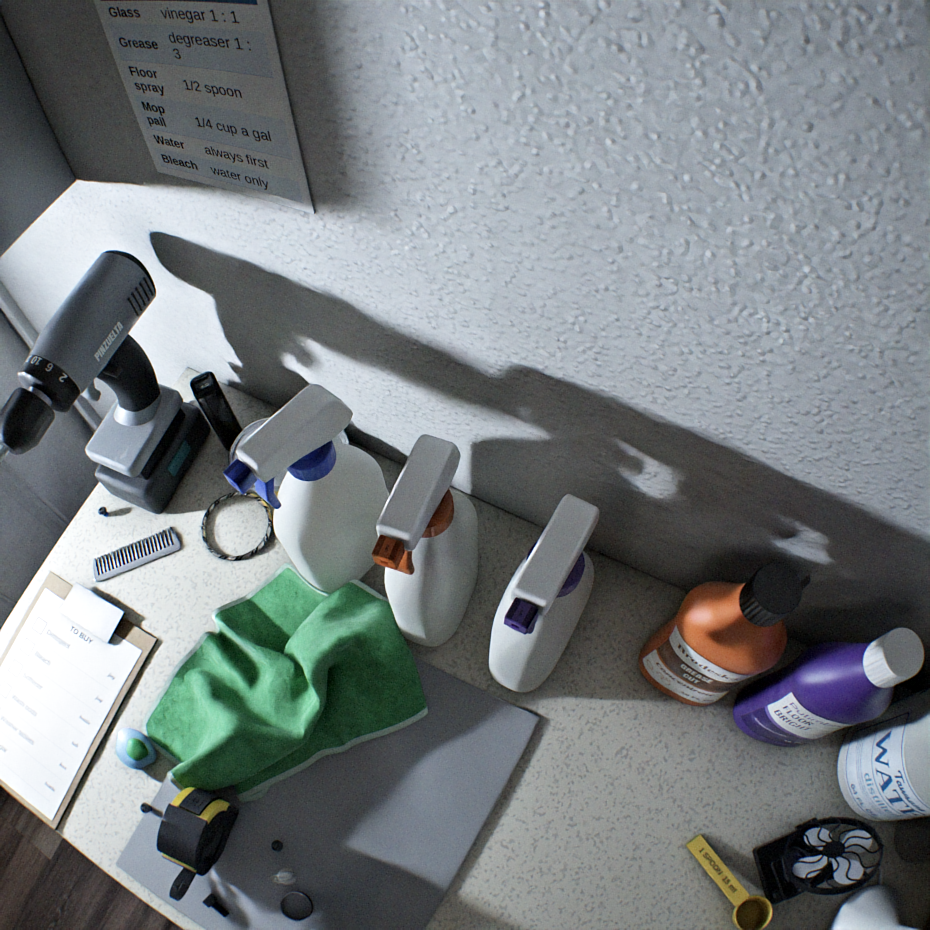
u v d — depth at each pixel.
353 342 0.572
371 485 0.571
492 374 0.514
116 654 0.633
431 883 0.531
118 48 0.383
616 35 0.253
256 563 0.679
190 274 0.608
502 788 0.569
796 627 0.599
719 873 0.510
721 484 0.483
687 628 0.479
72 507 1.362
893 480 0.381
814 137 0.244
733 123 0.261
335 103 0.360
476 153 0.348
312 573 0.603
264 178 0.441
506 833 0.552
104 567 0.679
